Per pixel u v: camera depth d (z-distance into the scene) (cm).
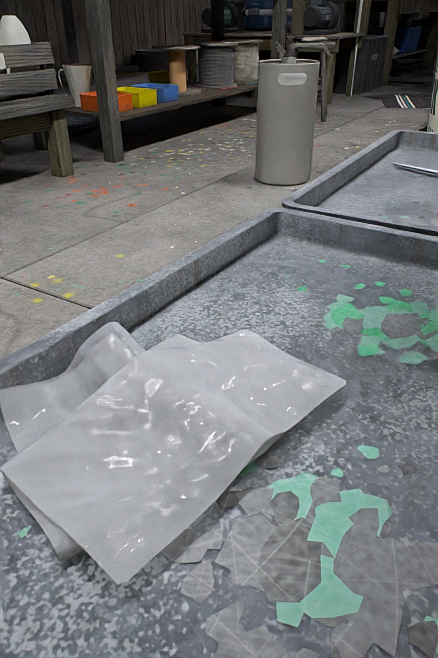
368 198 66.3
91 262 156.1
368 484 26.5
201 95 312.4
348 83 440.8
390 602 21.2
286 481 26.6
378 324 39.7
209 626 20.4
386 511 25.0
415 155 85.3
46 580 22.1
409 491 26.1
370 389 33.1
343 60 446.9
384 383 33.6
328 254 51.3
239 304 42.7
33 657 19.5
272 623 20.5
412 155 85.3
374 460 27.9
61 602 21.3
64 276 147.9
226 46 329.2
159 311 41.1
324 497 25.7
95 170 245.1
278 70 199.6
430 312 41.3
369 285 45.5
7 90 202.5
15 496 25.9
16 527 24.4
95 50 233.2
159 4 653.7
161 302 41.2
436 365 35.3
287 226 54.1
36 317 128.3
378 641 19.9
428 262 47.8
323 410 31.4
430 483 26.5
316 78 205.4
